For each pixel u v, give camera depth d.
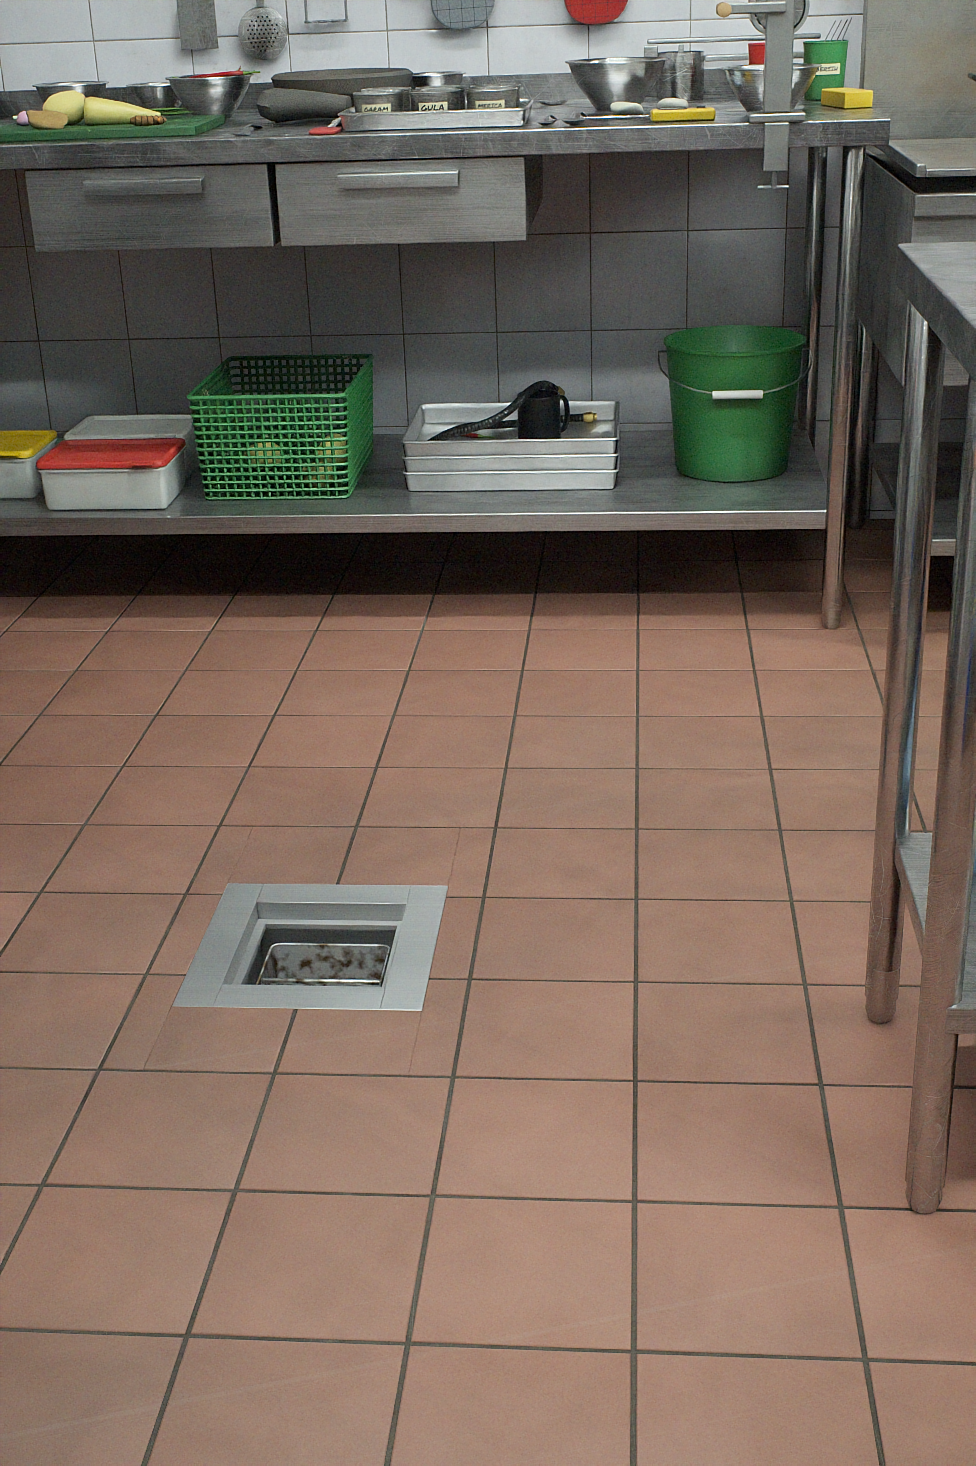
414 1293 1.572
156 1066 1.915
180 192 2.843
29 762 2.686
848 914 2.169
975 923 1.674
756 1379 1.460
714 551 3.540
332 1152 1.763
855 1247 1.606
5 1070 1.918
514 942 2.134
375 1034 1.958
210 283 3.626
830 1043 1.911
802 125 2.727
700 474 3.227
